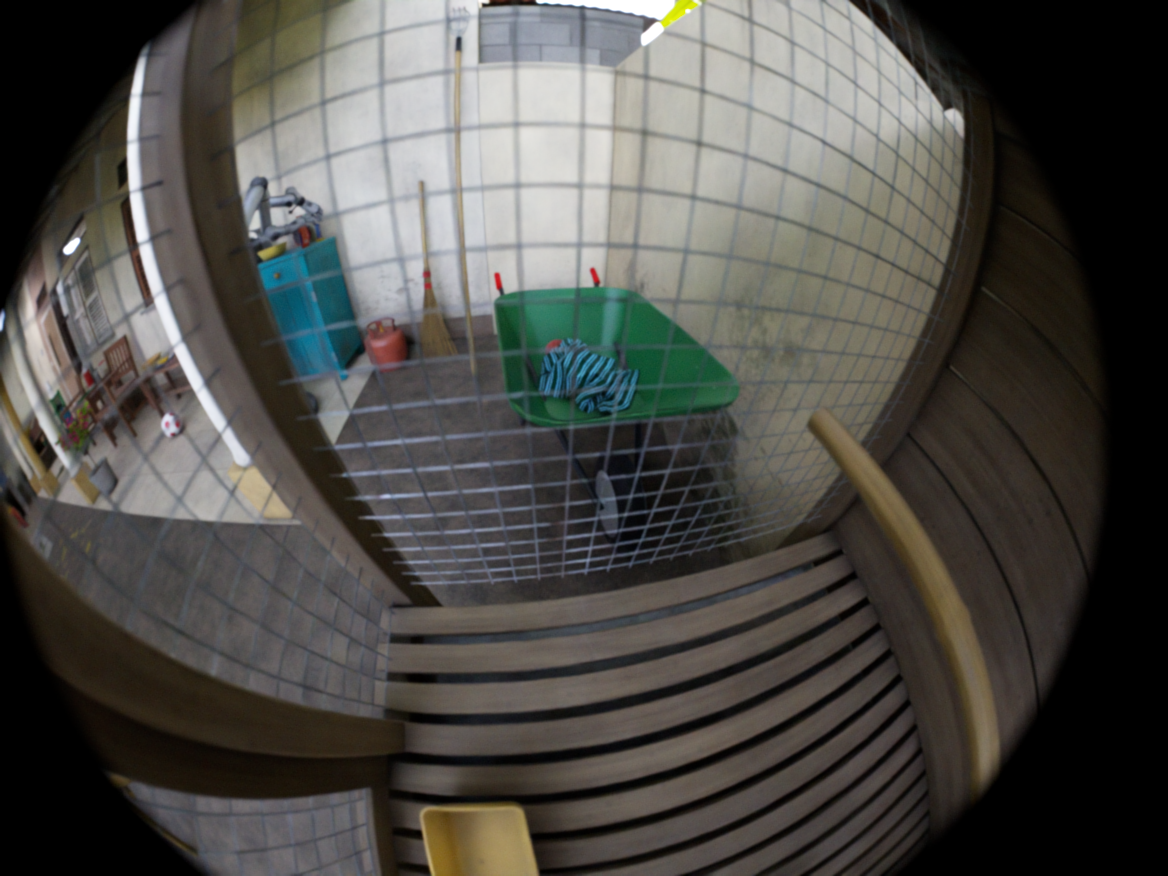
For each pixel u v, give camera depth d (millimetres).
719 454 1010
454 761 295
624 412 1062
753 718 261
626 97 1128
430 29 814
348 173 1342
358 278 1805
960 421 203
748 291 759
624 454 917
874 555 347
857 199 345
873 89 164
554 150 1474
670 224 1100
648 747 256
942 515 229
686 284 1083
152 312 1357
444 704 294
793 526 669
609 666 407
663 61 725
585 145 1465
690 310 1089
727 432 955
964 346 183
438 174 1479
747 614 368
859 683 250
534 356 1307
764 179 568
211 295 111
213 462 1287
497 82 1144
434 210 1623
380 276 1831
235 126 814
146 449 1332
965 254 136
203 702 63
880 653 271
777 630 343
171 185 59
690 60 593
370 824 140
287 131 1016
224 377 144
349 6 512
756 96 451
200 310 113
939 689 145
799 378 629
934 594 117
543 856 156
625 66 1009
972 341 169
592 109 1308
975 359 169
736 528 921
